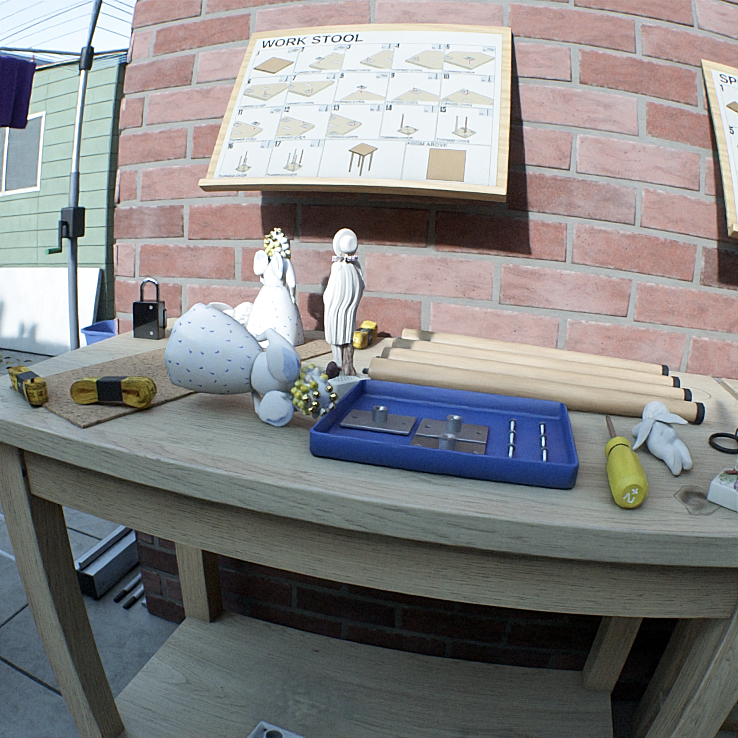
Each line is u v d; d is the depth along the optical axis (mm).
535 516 395
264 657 1008
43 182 3553
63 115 3387
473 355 757
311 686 940
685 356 855
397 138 787
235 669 964
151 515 539
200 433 516
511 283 904
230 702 876
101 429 505
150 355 762
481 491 433
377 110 802
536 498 422
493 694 923
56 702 941
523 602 459
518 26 791
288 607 1178
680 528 368
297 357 533
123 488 540
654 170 795
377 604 1119
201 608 1085
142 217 1043
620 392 613
